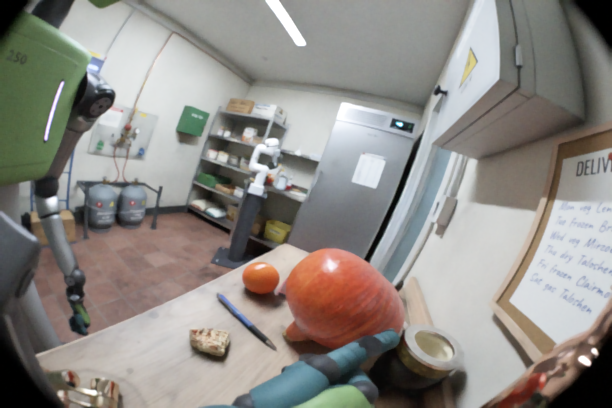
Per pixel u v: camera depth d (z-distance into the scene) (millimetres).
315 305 190
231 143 3048
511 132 216
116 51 1131
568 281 80
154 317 200
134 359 126
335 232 1787
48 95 173
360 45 1417
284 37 1572
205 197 3135
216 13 1273
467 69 249
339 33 1326
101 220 1408
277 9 1111
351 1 913
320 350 234
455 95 312
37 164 200
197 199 2987
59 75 175
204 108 2414
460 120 269
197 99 2249
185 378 132
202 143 2656
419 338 201
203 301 272
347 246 1751
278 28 1433
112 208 1500
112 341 133
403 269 623
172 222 2325
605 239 57
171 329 193
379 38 1238
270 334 247
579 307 56
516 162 243
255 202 1854
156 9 1162
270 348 219
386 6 867
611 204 57
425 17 836
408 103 2209
